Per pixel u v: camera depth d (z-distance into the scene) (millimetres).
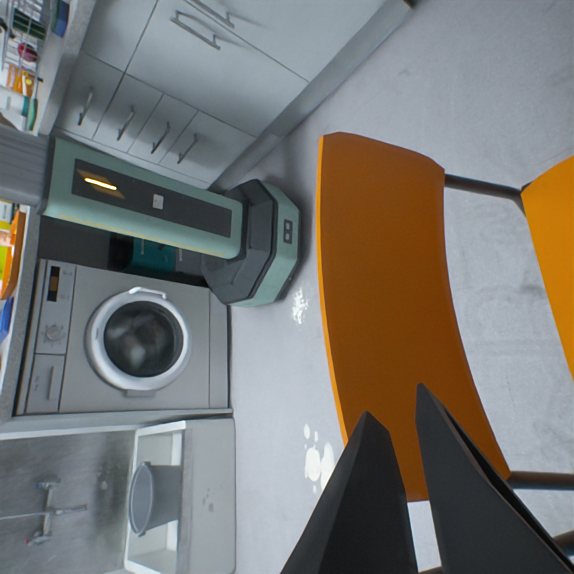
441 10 1440
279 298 1893
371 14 1460
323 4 1416
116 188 1407
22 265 1636
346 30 1503
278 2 1400
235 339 2137
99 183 1376
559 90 1110
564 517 965
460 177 631
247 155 2175
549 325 1032
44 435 2064
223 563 1812
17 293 1601
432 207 567
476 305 1172
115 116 1804
